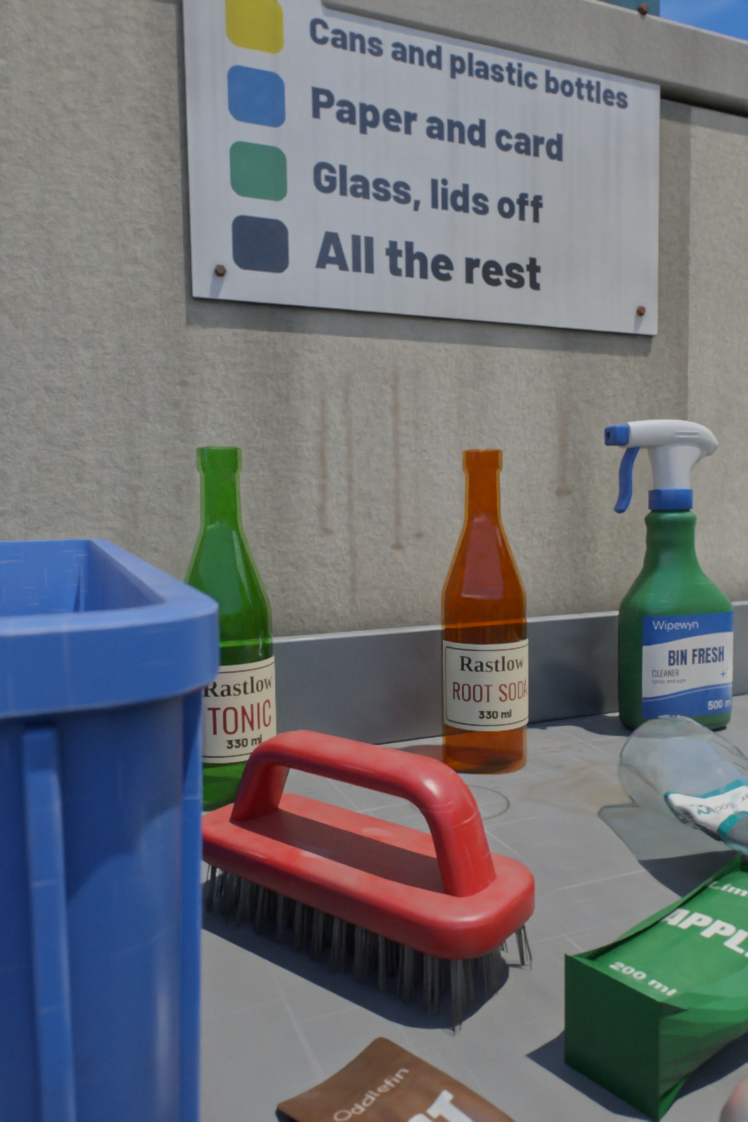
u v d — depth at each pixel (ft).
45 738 0.382
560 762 1.878
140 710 0.417
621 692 2.140
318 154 1.959
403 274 2.062
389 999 0.983
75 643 0.378
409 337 2.095
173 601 0.452
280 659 1.927
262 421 1.961
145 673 0.396
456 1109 0.722
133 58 1.801
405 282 2.065
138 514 1.864
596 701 2.288
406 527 2.124
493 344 2.189
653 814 1.555
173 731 0.440
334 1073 0.856
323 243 1.977
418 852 1.085
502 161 2.150
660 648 2.036
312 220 1.963
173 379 1.876
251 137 1.896
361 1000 0.982
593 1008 0.831
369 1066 0.832
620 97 2.279
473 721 1.792
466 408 2.170
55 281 1.768
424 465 2.133
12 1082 0.406
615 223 2.298
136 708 0.416
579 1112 0.795
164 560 1.893
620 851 1.391
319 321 2.000
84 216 1.783
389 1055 0.834
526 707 1.844
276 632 2.007
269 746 1.154
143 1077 0.437
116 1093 0.429
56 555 1.559
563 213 2.231
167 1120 0.458
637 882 1.276
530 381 2.241
